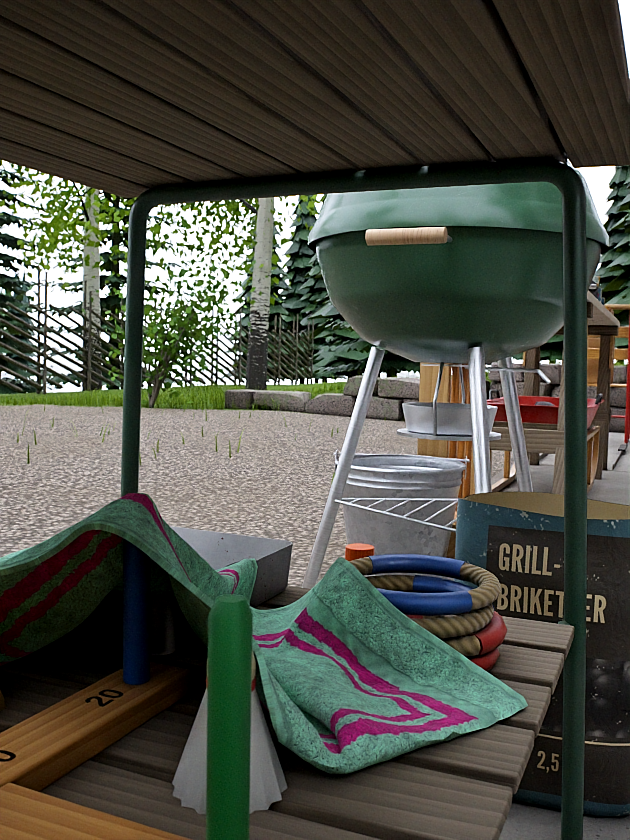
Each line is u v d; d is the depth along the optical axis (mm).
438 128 693
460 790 451
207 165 849
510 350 1277
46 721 483
